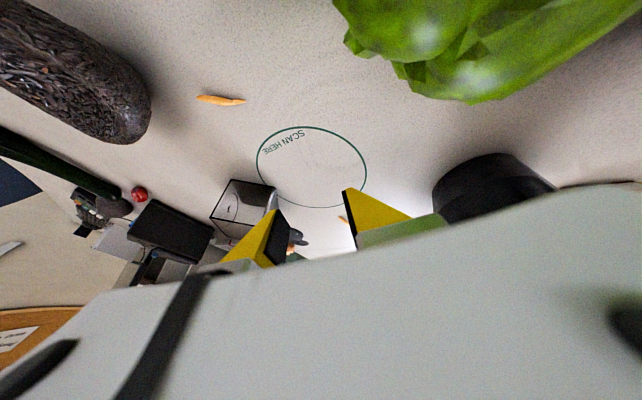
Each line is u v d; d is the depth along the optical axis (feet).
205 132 0.596
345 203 0.199
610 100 0.306
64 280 2.846
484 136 0.454
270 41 0.344
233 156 0.694
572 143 0.393
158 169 0.836
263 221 0.224
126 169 0.871
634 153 0.397
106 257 3.555
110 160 0.808
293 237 1.380
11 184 1.582
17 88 0.291
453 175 0.572
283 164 0.702
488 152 0.498
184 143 0.654
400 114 0.457
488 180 0.443
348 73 0.388
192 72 0.411
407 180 0.685
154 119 0.555
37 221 2.710
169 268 2.483
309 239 1.448
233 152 0.674
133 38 0.330
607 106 0.315
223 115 0.529
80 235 2.888
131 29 0.314
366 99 0.437
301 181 0.785
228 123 0.555
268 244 0.188
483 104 0.377
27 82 0.291
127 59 0.371
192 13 0.293
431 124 0.464
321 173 0.721
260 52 0.366
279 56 0.371
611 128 0.350
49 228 2.808
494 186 0.419
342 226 1.144
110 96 0.302
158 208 1.177
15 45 0.245
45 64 0.283
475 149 0.501
